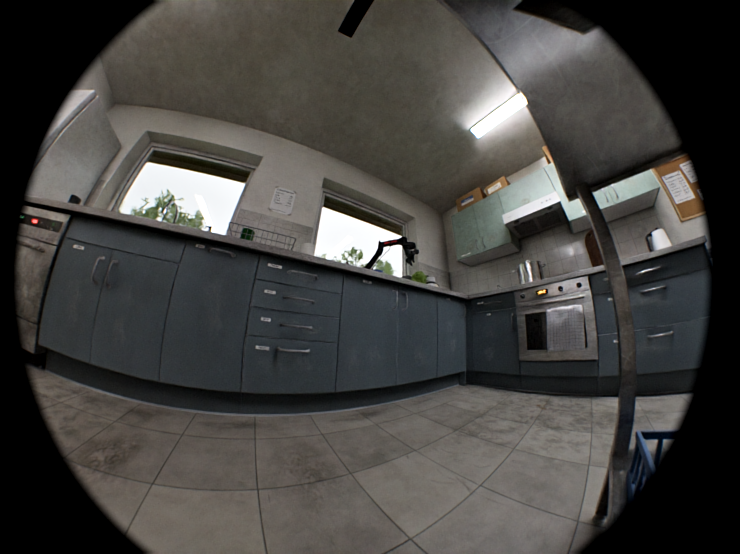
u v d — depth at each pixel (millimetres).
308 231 1706
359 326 1127
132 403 450
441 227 2910
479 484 356
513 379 1258
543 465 342
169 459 294
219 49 732
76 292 361
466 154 1833
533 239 1681
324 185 2070
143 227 607
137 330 532
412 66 1028
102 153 623
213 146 1388
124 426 304
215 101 1192
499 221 1806
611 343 654
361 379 1053
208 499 229
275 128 1639
